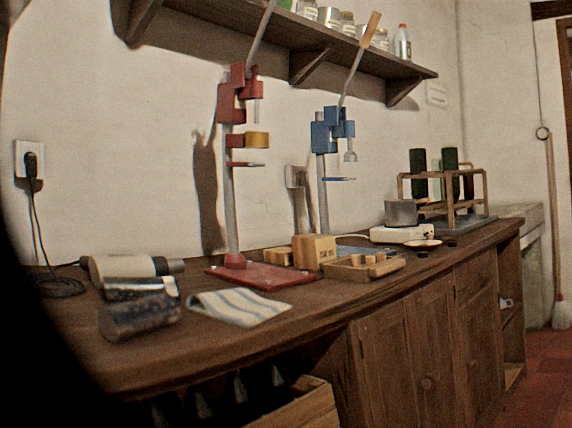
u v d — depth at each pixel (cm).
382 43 194.6
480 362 138.0
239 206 122.2
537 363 200.2
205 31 119.7
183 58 110.3
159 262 68.9
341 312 73.9
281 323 59.1
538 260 266.9
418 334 102.7
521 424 137.5
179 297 58.6
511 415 146.0
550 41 303.8
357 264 100.0
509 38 314.1
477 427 122.5
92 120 77.5
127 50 91.0
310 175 158.8
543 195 285.5
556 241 266.9
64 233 62.0
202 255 103.0
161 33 103.0
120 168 83.5
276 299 72.3
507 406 154.6
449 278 126.3
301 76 153.4
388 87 220.9
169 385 36.6
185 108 108.8
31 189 52.9
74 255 62.8
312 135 131.5
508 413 148.0
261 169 135.1
